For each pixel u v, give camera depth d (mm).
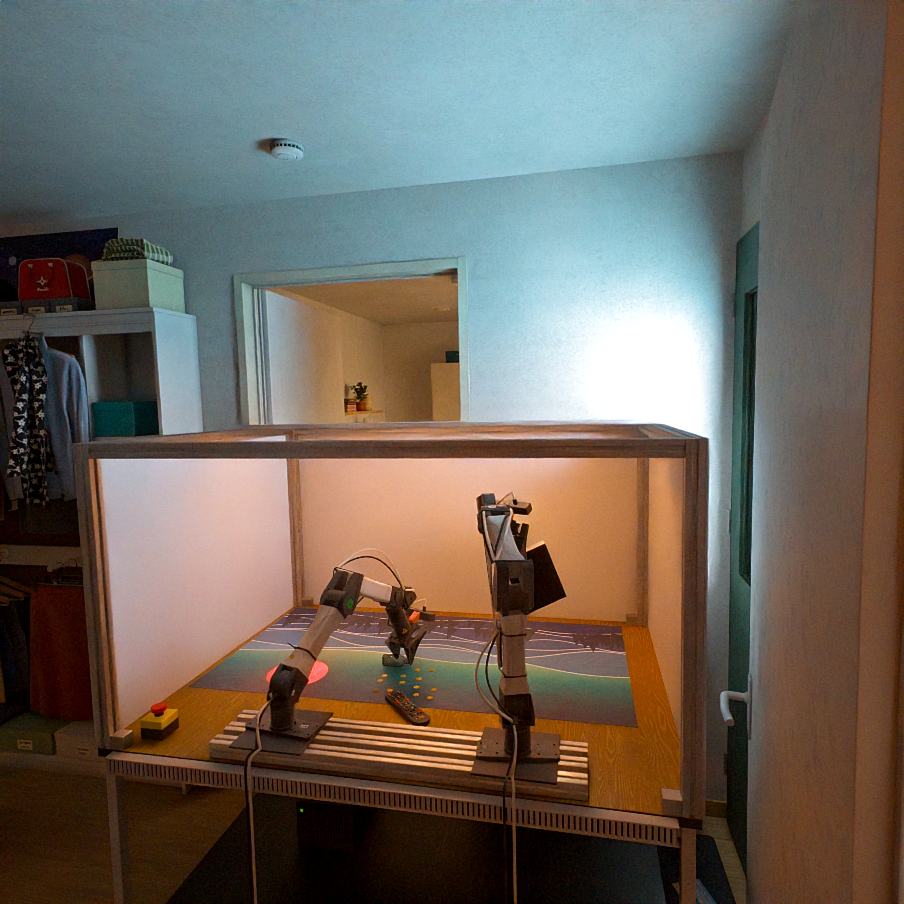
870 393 456
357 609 2606
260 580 2393
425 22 1435
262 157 2191
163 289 2612
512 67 1636
